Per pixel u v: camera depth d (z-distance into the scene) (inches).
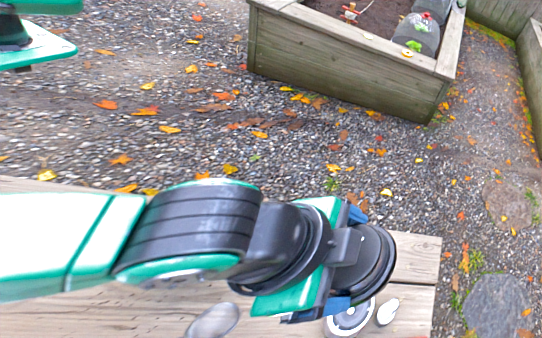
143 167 40.80
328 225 7.97
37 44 10.41
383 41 64.13
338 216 9.19
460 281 52.08
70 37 48.10
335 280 9.89
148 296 14.52
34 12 8.48
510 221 67.98
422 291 21.13
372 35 63.60
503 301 53.14
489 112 99.05
